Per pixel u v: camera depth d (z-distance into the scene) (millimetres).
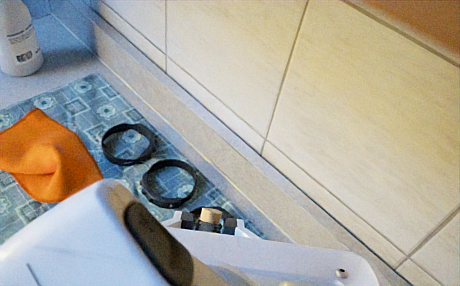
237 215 533
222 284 138
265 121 476
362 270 226
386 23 310
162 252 126
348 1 325
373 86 345
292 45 389
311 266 224
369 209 420
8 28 583
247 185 540
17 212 499
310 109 412
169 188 547
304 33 372
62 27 745
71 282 116
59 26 746
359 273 223
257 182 518
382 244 431
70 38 728
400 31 305
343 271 218
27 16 601
